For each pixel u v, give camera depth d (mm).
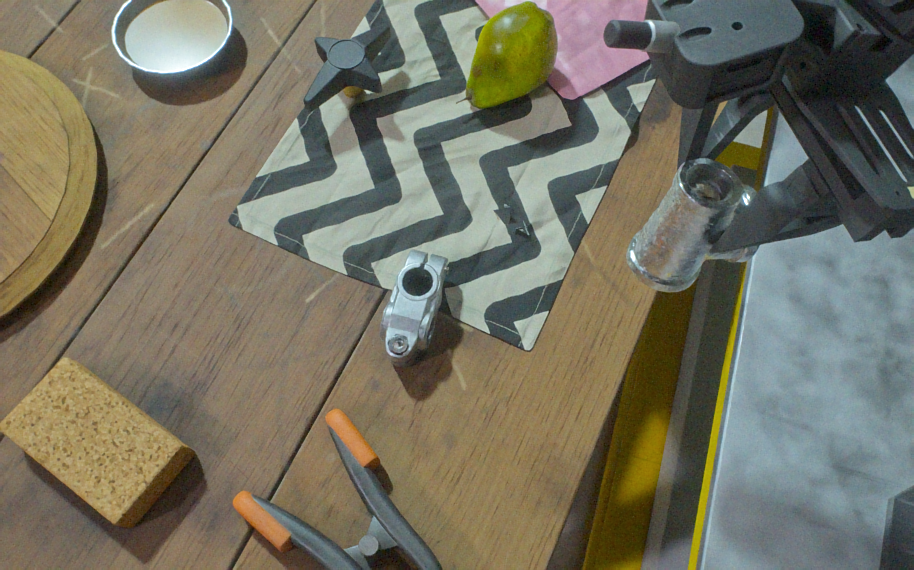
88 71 629
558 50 629
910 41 296
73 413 487
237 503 474
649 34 262
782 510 571
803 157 696
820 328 630
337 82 582
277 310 549
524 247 571
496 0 650
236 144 603
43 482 498
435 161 599
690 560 591
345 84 591
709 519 569
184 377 528
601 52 632
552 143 608
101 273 558
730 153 1384
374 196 586
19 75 598
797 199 338
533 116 617
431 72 633
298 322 545
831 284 646
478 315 549
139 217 576
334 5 661
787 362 617
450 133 610
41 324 541
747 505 572
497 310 551
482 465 508
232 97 621
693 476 1053
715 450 607
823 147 327
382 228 575
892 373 615
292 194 585
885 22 297
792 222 375
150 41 627
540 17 567
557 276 562
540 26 567
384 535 469
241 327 543
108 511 464
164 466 476
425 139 607
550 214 583
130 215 577
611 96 627
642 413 1191
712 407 1093
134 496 467
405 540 466
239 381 527
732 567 554
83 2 657
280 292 554
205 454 507
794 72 309
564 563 1242
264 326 544
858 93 327
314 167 595
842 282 647
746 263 676
